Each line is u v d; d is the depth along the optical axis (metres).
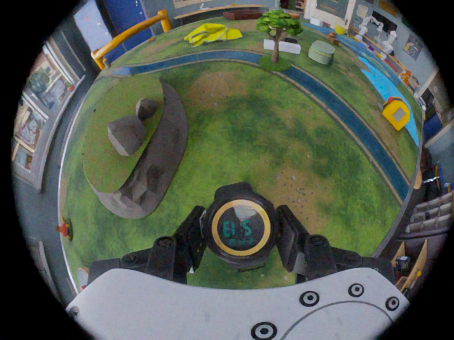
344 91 0.207
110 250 0.119
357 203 0.128
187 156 0.167
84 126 0.234
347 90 0.209
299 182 0.146
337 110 0.185
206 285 0.108
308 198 0.139
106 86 0.307
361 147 0.157
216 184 0.152
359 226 0.117
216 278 0.112
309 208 0.134
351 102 0.194
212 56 0.267
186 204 0.145
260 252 0.071
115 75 0.332
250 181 0.151
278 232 0.077
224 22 0.451
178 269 0.054
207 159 0.164
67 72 0.462
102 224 0.134
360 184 0.137
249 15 0.451
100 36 0.494
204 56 0.271
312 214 0.132
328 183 0.143
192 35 0.318
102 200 0.138
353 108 0.188
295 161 0.156
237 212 0.083
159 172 0.144
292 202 0.139
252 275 0.112
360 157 0.151
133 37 0.833
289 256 0.062
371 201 0.126
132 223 0.136
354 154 0.154
